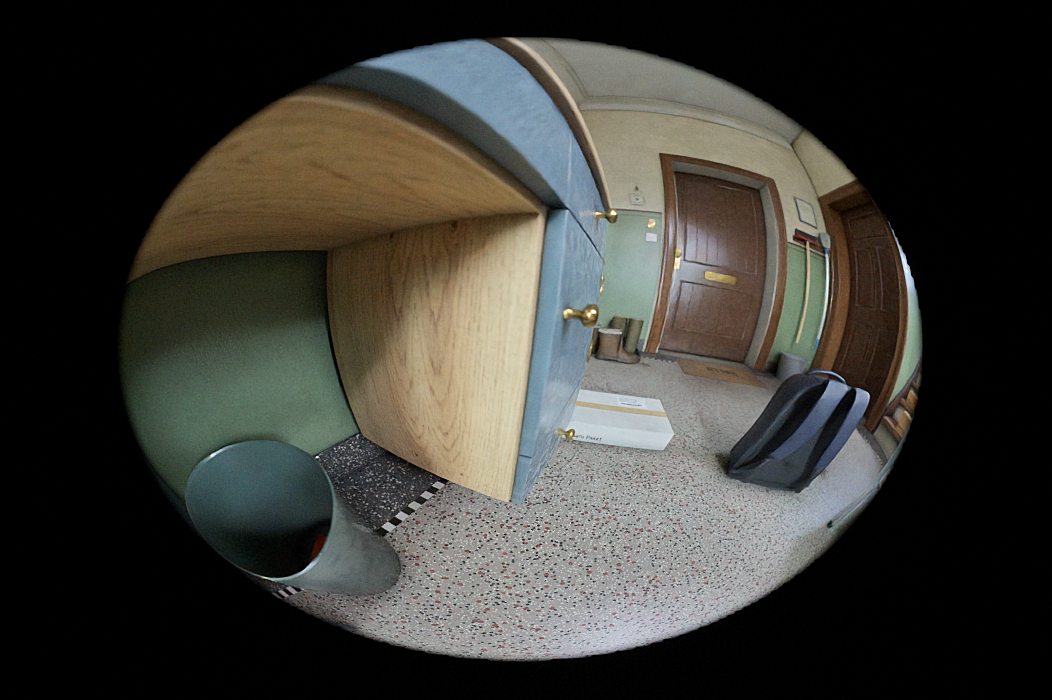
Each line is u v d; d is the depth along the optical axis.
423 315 0.252
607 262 1.709
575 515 0.381
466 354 0.245
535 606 0.132
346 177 0.076
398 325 0.274
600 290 0.506
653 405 0.754
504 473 0.295
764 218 1.091
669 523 0.318
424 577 0.184
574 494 0.448
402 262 0.241
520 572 0.225
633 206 1.448
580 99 0.895
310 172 0.056
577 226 0.209
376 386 0.343
